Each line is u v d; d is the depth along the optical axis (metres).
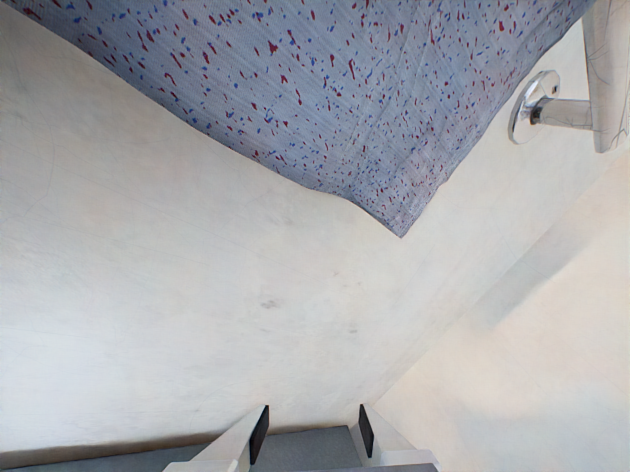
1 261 0.123
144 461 0.251
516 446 0.283
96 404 0.213
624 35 0.102
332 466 0.370
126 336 0.178
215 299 0.185
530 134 0.181
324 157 0.087
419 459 0.092
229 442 0.096
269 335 0.234
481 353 0.329
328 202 0.165
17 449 0.215
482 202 0.218
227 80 0.063
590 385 0.240
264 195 0.148
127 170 0.117
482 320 0.334
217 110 0.067
